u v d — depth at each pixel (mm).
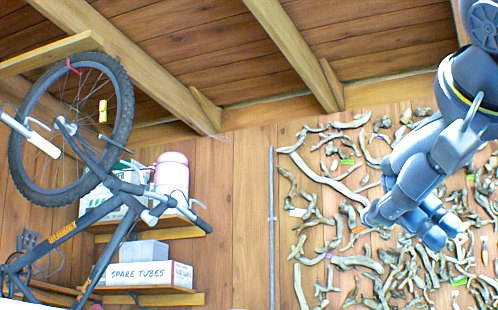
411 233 426
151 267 2845
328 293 2668
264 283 2818
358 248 2686
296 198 2910
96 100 3240
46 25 2490
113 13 2432
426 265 2462
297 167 2968
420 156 374
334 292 2658
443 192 2542
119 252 3004
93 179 1958
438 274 2483
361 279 2627
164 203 1791
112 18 2469
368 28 2561
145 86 2706
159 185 3019
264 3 2190
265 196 2985
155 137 3517
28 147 2910
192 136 3403
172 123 3500
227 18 2495
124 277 2895
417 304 2475
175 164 3052
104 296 3156
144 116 3457
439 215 426
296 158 2927
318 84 2767
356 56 2802
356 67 2904
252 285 2840
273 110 3235
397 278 2558
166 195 1799
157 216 1817
